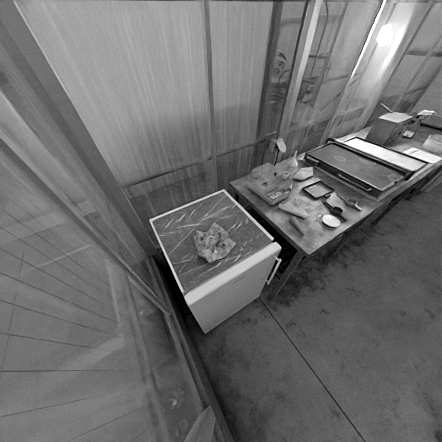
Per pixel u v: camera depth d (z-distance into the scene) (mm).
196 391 840
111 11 1347
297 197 1109
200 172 2796
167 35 1593
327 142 1415
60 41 1314
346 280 1622
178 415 1092
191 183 2690
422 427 1030
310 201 1081
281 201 1088
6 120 468
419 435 1011
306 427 1043
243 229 985
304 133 2973
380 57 3257
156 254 1363
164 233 982
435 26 4323
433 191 2407
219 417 887
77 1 1244
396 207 2225
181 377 1209
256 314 1455
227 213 1072
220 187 2603
